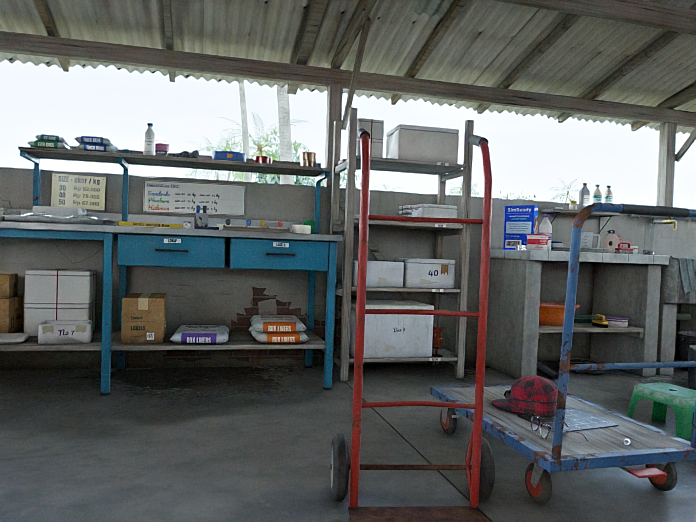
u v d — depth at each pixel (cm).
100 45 338.4
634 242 435.6
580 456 167.1
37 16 327.3
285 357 370.3
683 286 374.1
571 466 164.5
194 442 219.9
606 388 336.3
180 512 161.7
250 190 360.1
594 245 426.3
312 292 364.8
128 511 160.8
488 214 166.4
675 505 176.8
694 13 324.5
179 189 348.1
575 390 328.8
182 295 351.8
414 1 328.4
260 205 362.0
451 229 370.2
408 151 343.5
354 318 341.6
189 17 336.7
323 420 254.8
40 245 330.2
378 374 354.3
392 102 428.1
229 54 372.7
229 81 403.4
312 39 348.2
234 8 327.5
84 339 286.7
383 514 164.1
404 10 334.6
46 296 302.6
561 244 391.1
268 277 365.0
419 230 390.1
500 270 378.9
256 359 365.6
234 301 360.0
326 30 352.6
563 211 398.8
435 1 326.6
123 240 281.3
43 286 302.0
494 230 404.6
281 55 375.9
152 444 215.8
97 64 380.0
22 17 329.5
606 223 418.5
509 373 364.1
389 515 163.6
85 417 245.3
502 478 195.1
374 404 167.0
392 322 341.7
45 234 272.2
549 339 419.4
